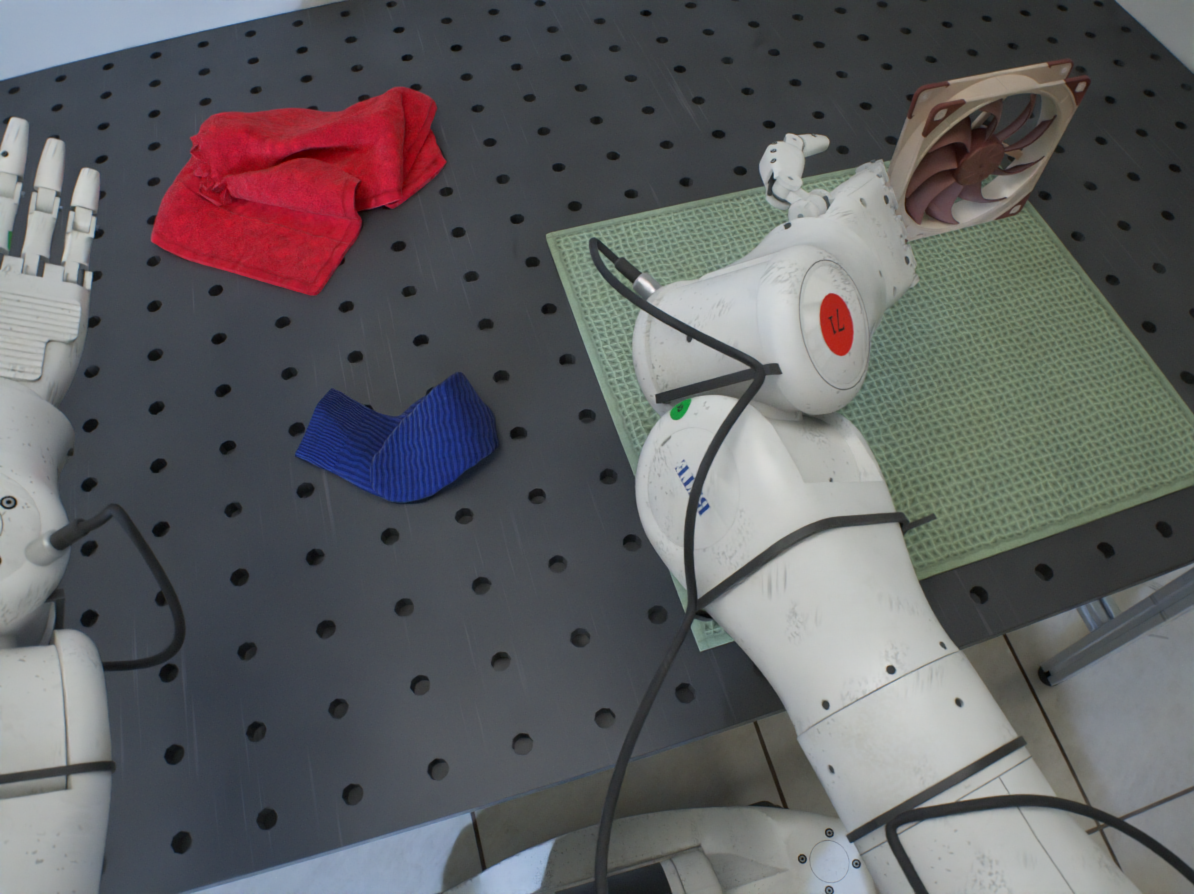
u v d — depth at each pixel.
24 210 0.709
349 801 0.474
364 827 0.456
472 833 1.187
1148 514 0.553
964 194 0.666
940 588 0.527
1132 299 0.651
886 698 0.312
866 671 0.319
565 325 0.636
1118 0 0.873
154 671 0.500
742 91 0.786
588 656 0.506
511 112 0.765
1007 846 0.282
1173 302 0.650
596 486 0.566
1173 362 0.619
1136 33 0.845
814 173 0.722
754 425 0.348
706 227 0.685
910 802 0.295
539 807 1.205
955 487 0.561
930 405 0.595
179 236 0.674
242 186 0.672
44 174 0.431
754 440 0.344
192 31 0.840
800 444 0.371
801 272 0.354
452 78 0.792
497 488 0.565
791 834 0.841
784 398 0.368
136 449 0.581
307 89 0.787
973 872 0.281
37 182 0.430
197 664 0.503
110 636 0.511
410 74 0.797
